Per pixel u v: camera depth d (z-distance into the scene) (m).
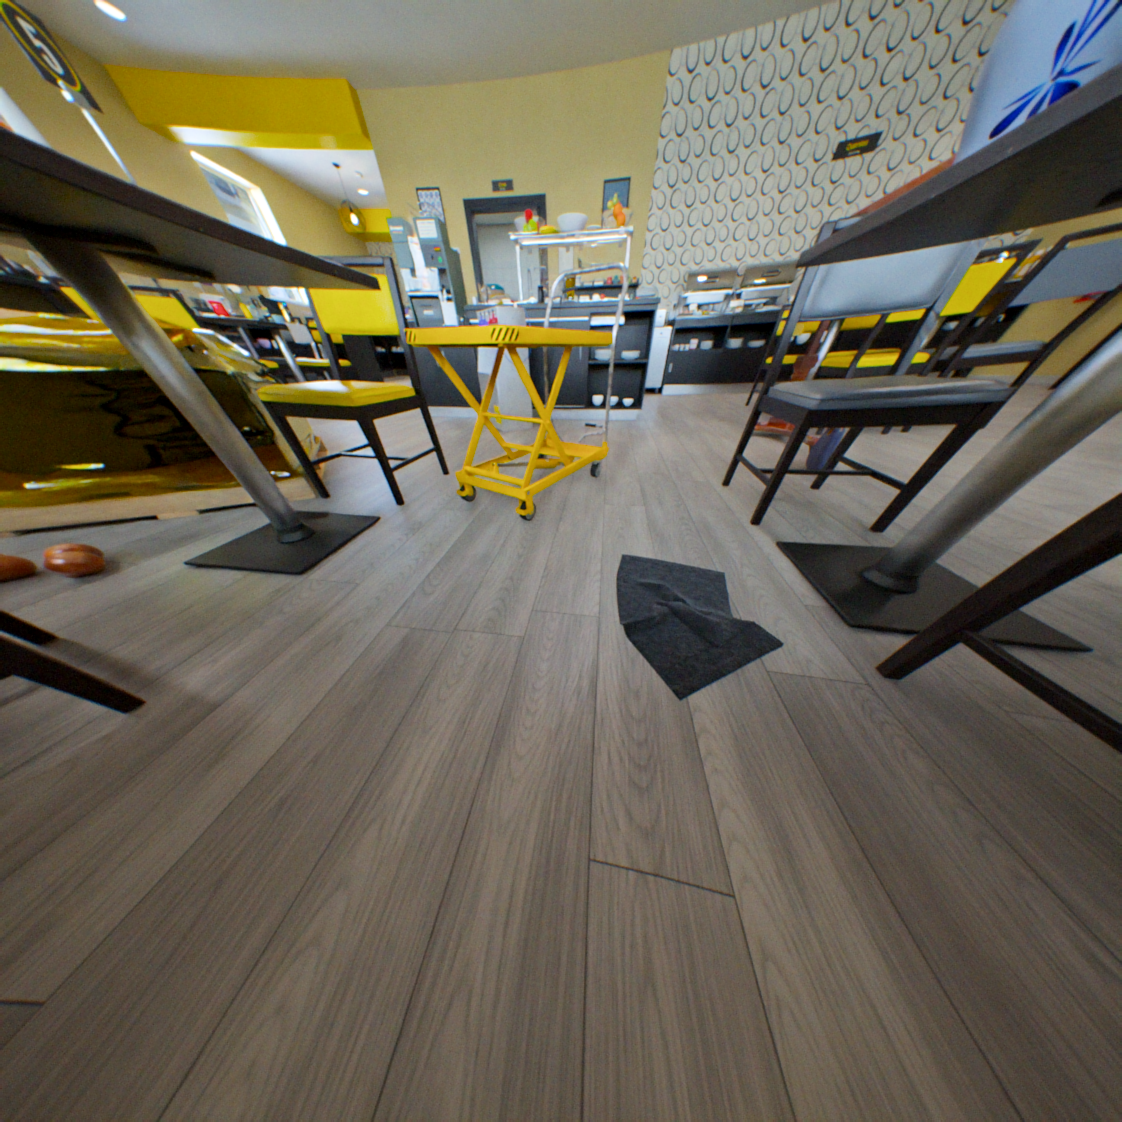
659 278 4.238
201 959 0.368
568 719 0.557
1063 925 0.390
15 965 0.385
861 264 0.998
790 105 3.431
